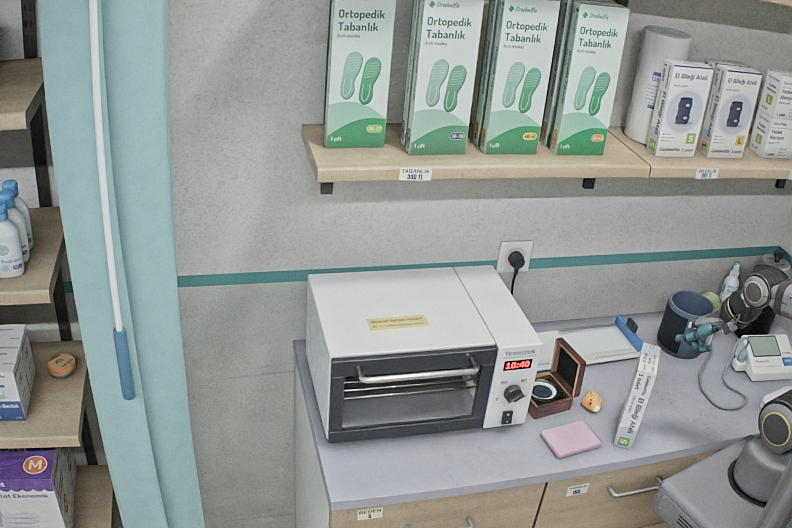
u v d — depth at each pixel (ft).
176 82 4.773
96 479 5.976
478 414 5.131
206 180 5.167
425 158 4.733
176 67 4.723
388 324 4.989
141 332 4.186
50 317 5.381
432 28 4.370
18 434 4.546
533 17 4.480
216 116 4.958
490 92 4.719
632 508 5.529
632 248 6.360
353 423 5.060
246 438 6.401
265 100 4.987
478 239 5.940
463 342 4.887
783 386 5.914
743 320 4.360
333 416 4.835
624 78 5.526
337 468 4.837
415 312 5.138
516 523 5.243
